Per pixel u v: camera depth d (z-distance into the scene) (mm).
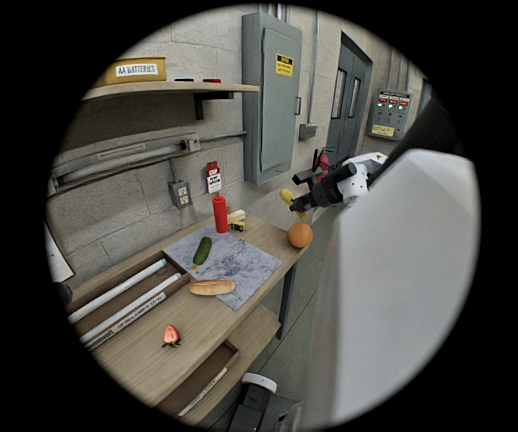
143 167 655
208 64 688
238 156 1019
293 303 1552
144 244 764
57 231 487
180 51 585
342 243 94
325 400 53
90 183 534
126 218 669
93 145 503
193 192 873
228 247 772
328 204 572
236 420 765
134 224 702
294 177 588
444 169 76
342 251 90
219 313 536
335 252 104
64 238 512
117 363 392
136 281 593
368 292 62
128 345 437
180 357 429
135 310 486
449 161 88
